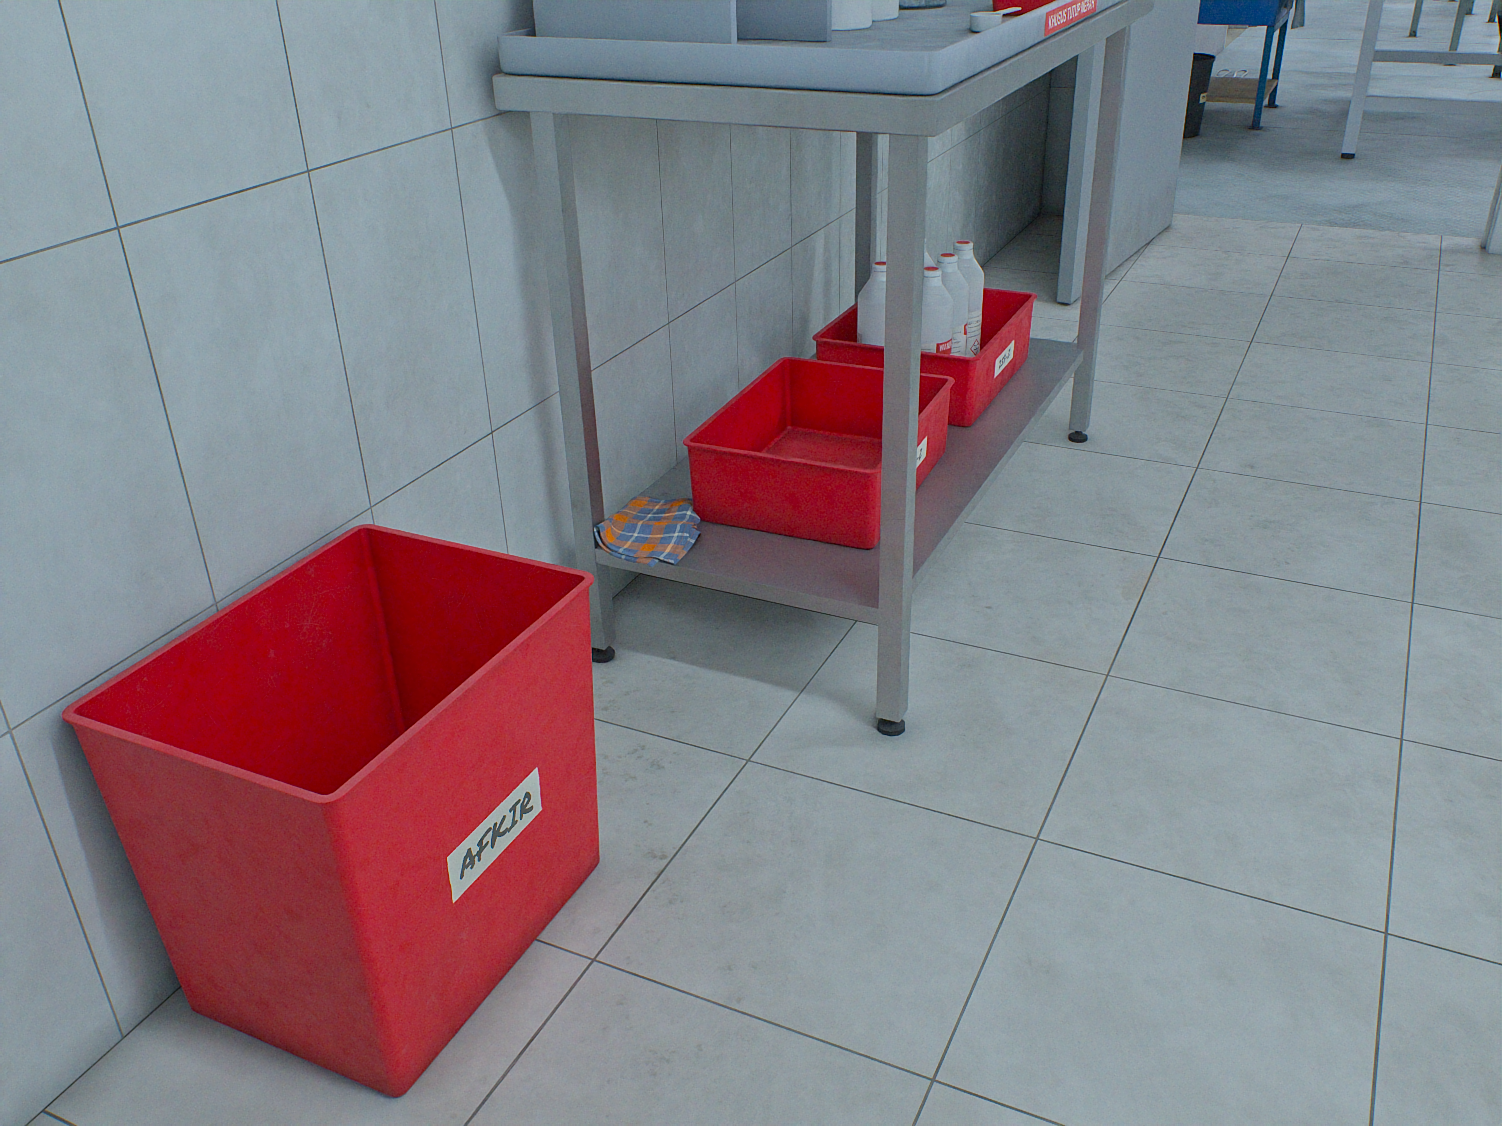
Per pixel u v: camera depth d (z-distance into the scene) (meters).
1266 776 1.732
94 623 1.263
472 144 1.639
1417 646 1.998
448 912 1.315
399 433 1.617
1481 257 3.782
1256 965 1.444
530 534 1.925
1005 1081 1.318
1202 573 2.211
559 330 1.764
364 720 1.608
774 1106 1.299
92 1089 1.337
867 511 1.853
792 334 2.662
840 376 2.199
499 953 1.430
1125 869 1.583
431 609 1.559
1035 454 2.654
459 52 1.585
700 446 1.908
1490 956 1.447
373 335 1.541
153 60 1.205
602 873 1.600
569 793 1.496
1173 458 2.620
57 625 1.226
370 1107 1.309
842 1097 1.306
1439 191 4.476
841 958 1.468
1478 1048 1.339
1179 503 2.444
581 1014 1.407
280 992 1.308
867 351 2.281
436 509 1.712
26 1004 1.275
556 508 1.976
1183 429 2.746
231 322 1.345
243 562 1.423
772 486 1.897
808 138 2.553
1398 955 1.452
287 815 1.141
